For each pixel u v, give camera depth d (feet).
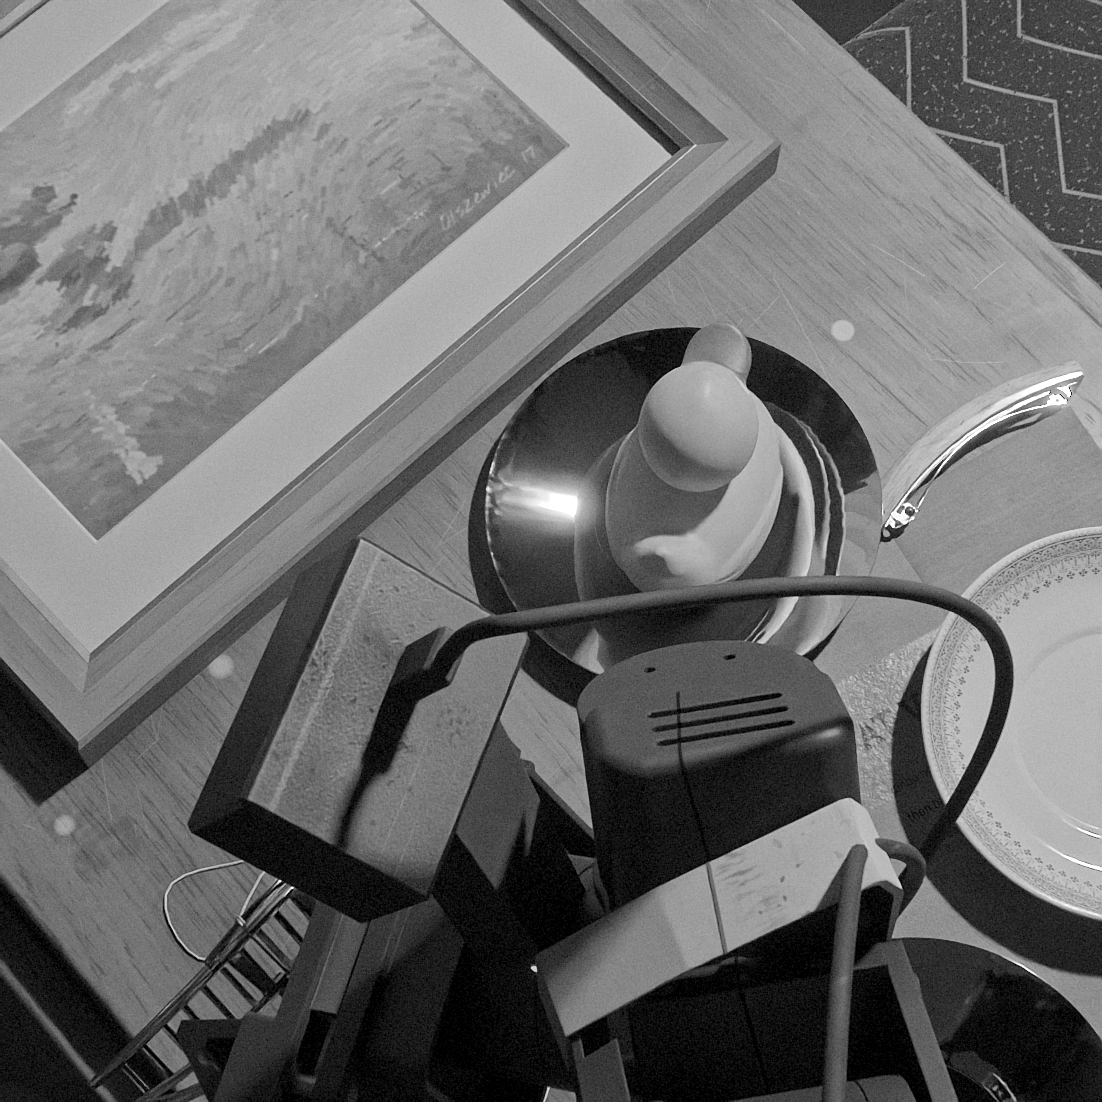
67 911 3.032
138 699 3.045
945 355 3.289
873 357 3.289
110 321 3.260
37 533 3.154
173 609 3.084
